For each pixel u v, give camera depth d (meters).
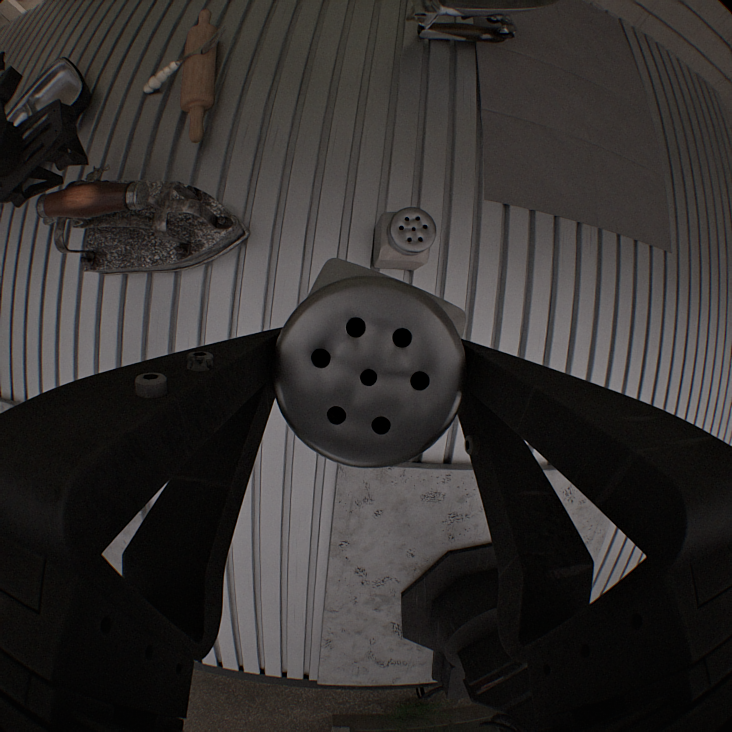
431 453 0.422
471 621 0.348
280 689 1.466
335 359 0.074
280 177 0.374
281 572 0.437
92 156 0.347
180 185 0.276
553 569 0.056
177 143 0.368
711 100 0.388
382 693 1.510
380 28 0.353
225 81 0.351
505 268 0.404
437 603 0.410
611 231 0.405
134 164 0.356
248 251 0.381
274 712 1.498
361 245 0.389
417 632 0.428
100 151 0.348
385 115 0.371
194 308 0.384
